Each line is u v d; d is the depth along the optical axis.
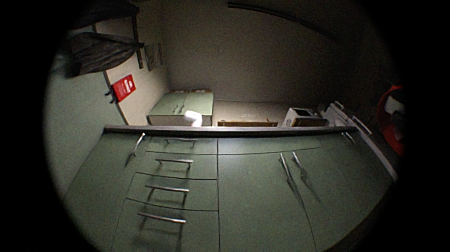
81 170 0.348
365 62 1.290
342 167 0.497
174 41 1.507
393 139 0.353
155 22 1.087
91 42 0.329
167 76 1.840
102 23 0.379
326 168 0.509
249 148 0.636
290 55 1.715
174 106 1.438
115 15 0.403
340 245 0.193
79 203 0.215
